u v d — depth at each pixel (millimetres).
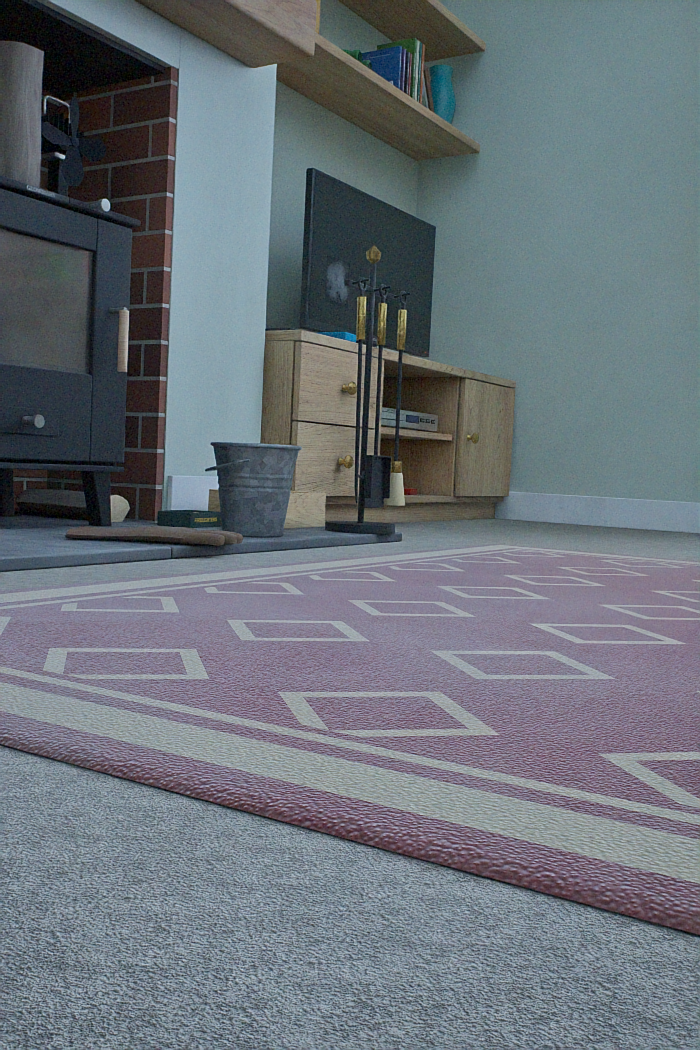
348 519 2753
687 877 404
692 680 804
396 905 379
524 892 397
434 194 3685
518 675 791
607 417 3376
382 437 3230
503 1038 294
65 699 644
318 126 3172
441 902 384
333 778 509
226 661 790
